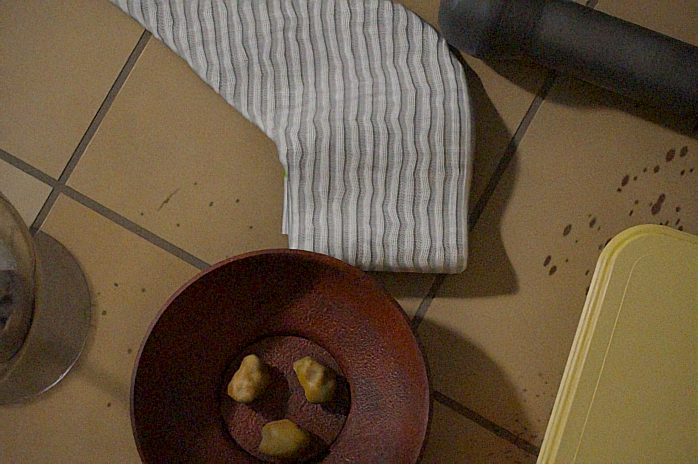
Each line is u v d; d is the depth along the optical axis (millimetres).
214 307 563
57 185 585
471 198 582
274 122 576
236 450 566
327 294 563
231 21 586
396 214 568
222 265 550
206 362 566
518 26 554
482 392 575
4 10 593
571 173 583
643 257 521
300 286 564
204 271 551
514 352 576
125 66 590
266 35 585
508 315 578
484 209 582
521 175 583
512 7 551
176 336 560
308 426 570
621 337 518
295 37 585
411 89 576
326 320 567
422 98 574
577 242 580
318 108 575
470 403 574
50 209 585
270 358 572
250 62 583
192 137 587
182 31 586
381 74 581
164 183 585
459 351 577
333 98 578
